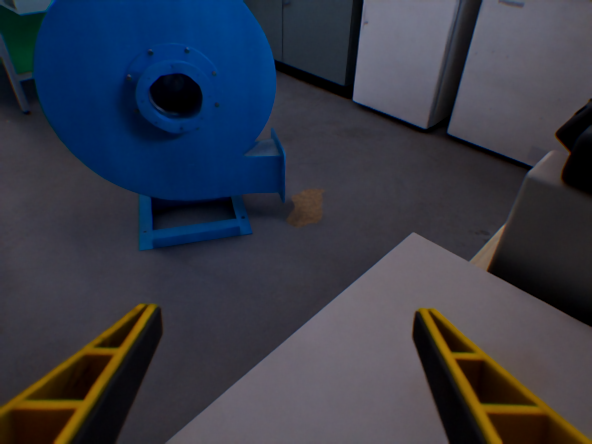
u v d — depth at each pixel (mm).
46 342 1370
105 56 1321
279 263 1675
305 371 424
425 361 100
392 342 454
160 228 1802
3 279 1560
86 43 1287
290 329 1443
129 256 1671
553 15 1879
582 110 510
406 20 2271
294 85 2989
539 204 489
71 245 1704
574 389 423
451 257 556
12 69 2351
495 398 88
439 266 543
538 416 76
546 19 1901
